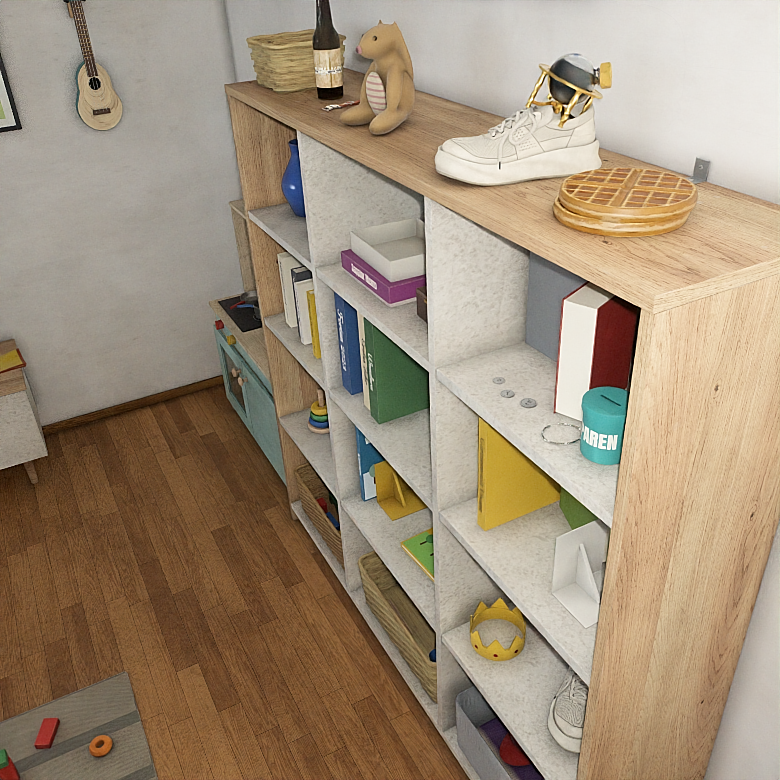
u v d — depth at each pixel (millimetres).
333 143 1469
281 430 2540
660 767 1433
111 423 3330
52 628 2374
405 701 2097
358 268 1665
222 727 2056
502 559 1423
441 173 1185
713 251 920
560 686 1604
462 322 1349
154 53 2819
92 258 3048
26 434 2829
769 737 1368
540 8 1357
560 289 1294
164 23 2790
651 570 1085
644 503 999
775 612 1270
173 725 2068
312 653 2248
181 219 3144
